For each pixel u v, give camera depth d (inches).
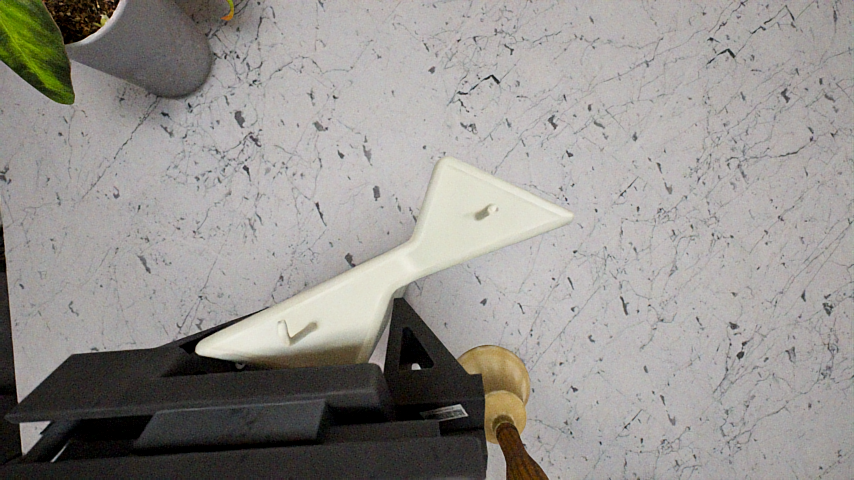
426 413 3.58
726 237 11.60
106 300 10.97
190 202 10.99
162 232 10.98
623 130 11.40
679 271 11.57
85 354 3.15
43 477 2.26
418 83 11.15
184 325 11.06
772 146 11.58
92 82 10.81
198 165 10.97
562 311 11.47
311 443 2.48
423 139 11.19
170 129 10.92
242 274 11.09
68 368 3.03
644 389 11.62
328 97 11.06
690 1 11.39
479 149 11.26
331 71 11.05
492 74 11.22
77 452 2.67
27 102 10.76
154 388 2.78
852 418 11.88
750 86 11.51
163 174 10.94
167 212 10.97
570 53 11.29
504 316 11.40
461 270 11.32
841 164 11.68
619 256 11.49
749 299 11.67
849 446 11.90
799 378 11.79
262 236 11.09
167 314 11.04
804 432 11.84
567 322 11.48
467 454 2.18
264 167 11.04
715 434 11.73
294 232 11.12
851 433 11.89
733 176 11.56
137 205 10.94
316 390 2.65
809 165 11.64
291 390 2.66
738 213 11.59
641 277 11.53
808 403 11.82
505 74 11.23
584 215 11.42
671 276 11.56
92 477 2.23
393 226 11.22
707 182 11.54
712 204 11.56
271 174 11.05
